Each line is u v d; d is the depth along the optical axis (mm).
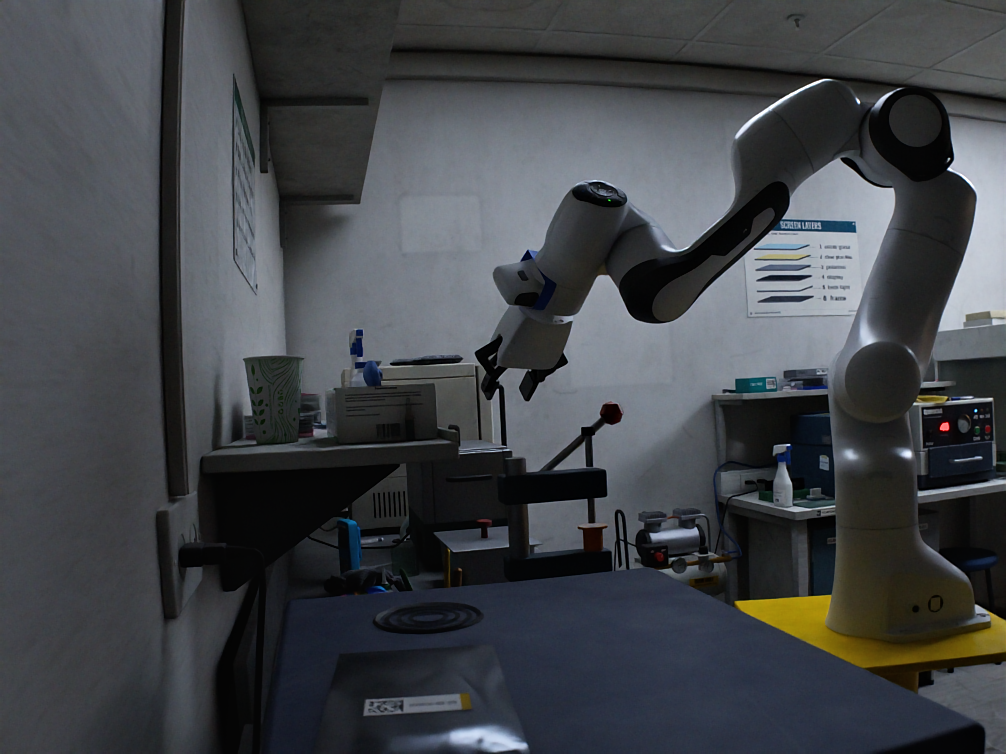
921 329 963
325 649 478
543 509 3169
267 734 350
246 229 1446
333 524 2485
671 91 3347
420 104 3130
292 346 3001
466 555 1480
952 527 3564
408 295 3095
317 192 2776
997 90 3567
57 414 378
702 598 553
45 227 366
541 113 3227
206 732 721
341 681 410
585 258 1053
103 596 434
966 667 3014
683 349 3310
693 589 580
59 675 345
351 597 609
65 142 395
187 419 672
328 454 852
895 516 984
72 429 401
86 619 398
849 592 1009
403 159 3109
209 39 961
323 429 1463
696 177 3353
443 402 2300
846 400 970
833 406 1085
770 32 3011
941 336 3414
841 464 1036
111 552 460
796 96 1027
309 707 382
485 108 3182
